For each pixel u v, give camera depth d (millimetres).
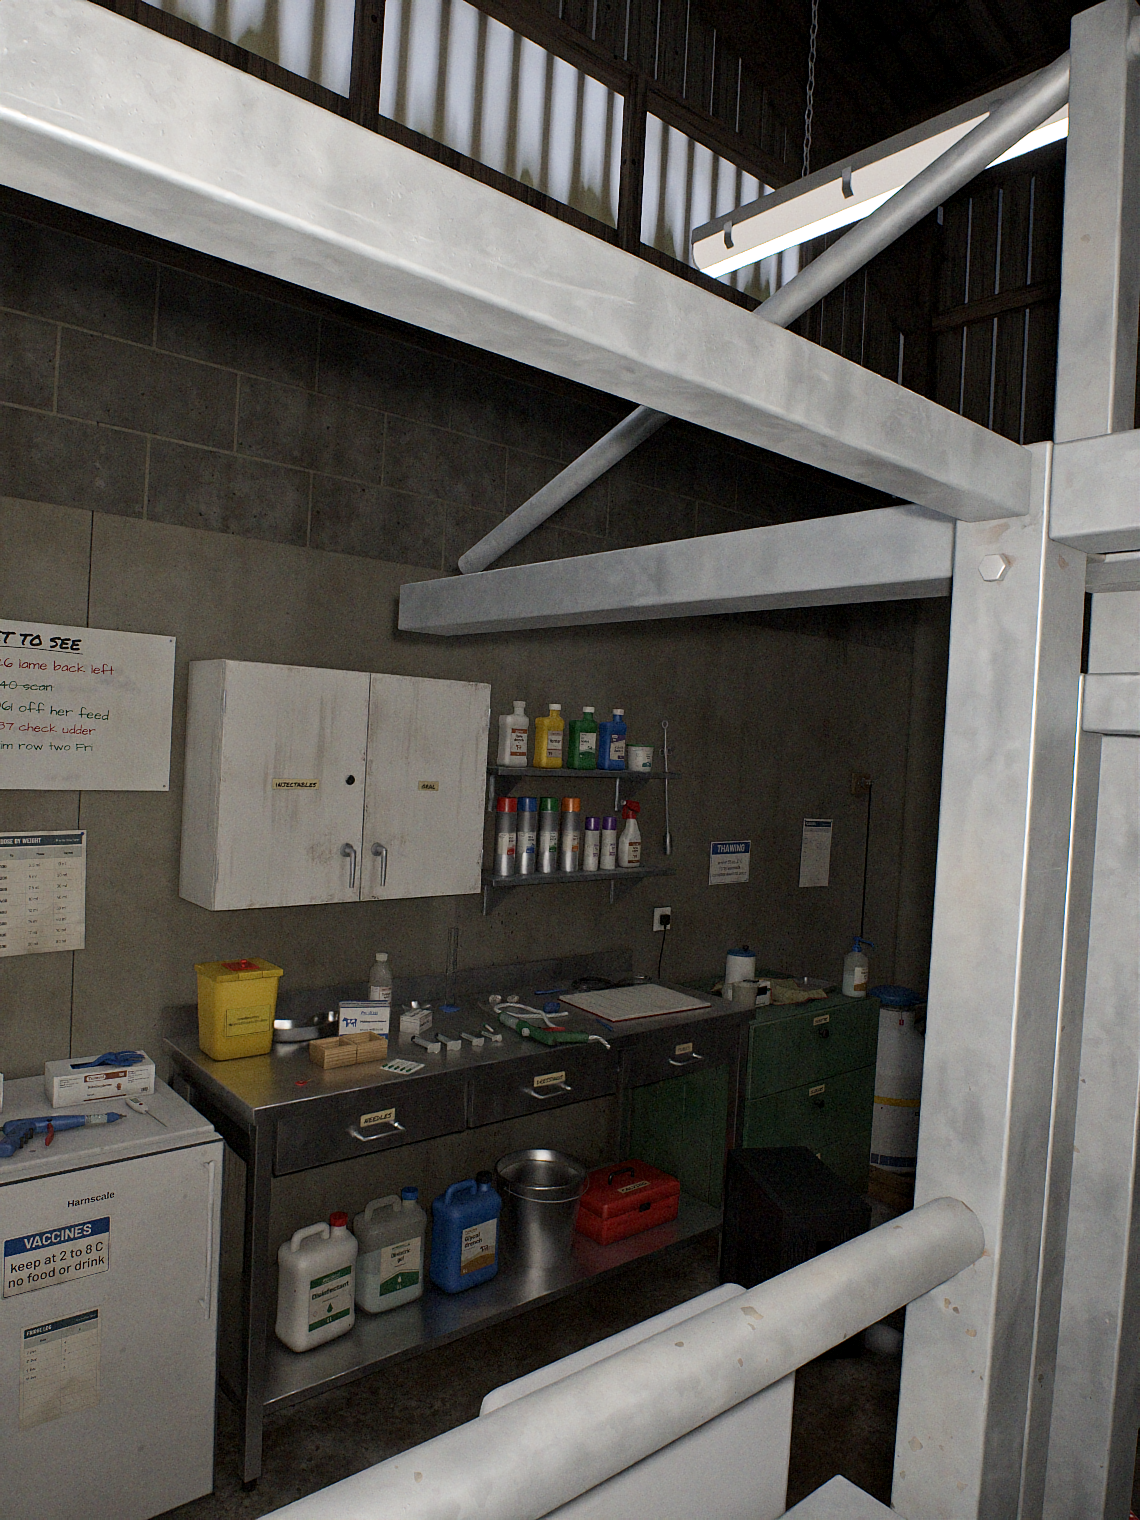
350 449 2909
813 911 4453
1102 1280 754
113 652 2511
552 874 3269
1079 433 690
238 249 316
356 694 2685
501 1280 2834
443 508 3122
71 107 258
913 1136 4013
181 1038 2638
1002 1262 609
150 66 270
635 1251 3039
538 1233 2895
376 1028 2687
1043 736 606
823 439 480
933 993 644
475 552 1253
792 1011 3564
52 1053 2470
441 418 3101
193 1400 2131
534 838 3257
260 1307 2227
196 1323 2129
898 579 773
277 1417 2491
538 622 1174
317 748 2620
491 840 3304
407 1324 2593
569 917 3537
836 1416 2607
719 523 3935
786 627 4232
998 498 578
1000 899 612
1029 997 612
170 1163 2079
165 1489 2098
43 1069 2458
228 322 2661
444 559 3133
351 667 2949
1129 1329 754
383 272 328
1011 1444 633
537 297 359
